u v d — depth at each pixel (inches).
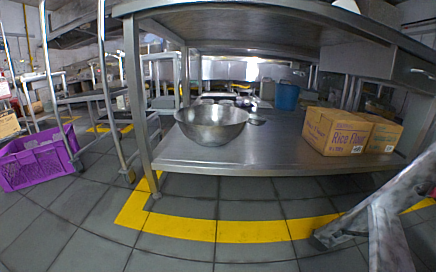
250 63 97.16
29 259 10.17
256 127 36.53
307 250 15.87
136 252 16.43
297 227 19.84
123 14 12.79
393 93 88.63
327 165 21.08
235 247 18.02
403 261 4.36
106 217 21.03
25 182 23.57
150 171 23.15
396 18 63.69
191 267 15.33
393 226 6.85
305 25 17.90
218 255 16.98
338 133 21.32
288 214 22.51
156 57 52.52
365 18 9.67
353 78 36.75
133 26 14.30
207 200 26.57
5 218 13.70
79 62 133.85
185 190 28.87
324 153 23.32
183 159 23.77
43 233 14.52
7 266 8.05
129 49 15.48
